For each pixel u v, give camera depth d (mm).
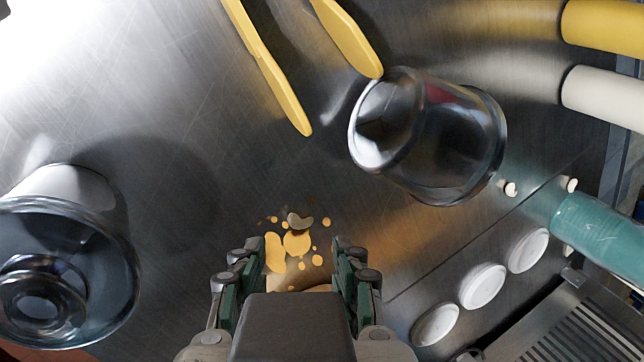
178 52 213
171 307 303
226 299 148
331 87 269
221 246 295
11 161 197
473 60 316
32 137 197
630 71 2127
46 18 172
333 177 311
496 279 528
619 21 279
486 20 300
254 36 200
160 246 271
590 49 385
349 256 198
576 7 318
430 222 401
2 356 1174
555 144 442
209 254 294
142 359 317
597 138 490
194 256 288
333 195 321
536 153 431
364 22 255
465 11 287
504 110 366
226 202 278
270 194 291
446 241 433
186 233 275
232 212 284
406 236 394
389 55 277
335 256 220
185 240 278
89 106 204
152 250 269
